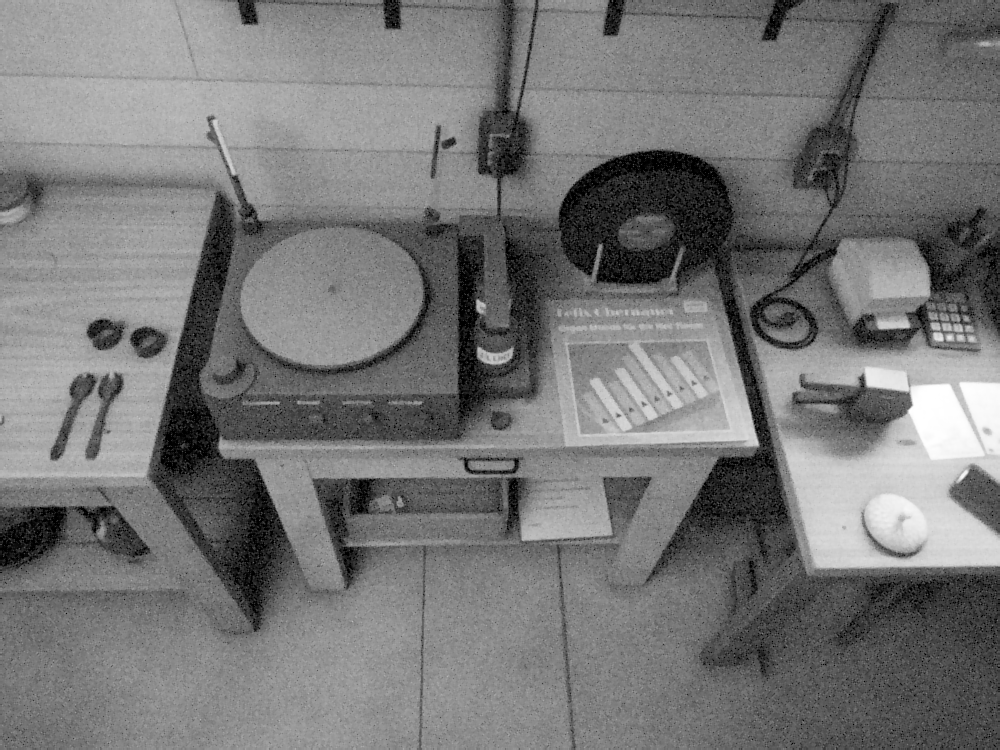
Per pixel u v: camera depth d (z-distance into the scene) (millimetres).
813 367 1482
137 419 1181
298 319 1213
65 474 1125
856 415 1405
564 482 1937
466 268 1406
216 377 1145
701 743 1806
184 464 1849
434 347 1225
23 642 1850
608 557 2049
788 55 1298
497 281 1267
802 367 1480
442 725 1798
